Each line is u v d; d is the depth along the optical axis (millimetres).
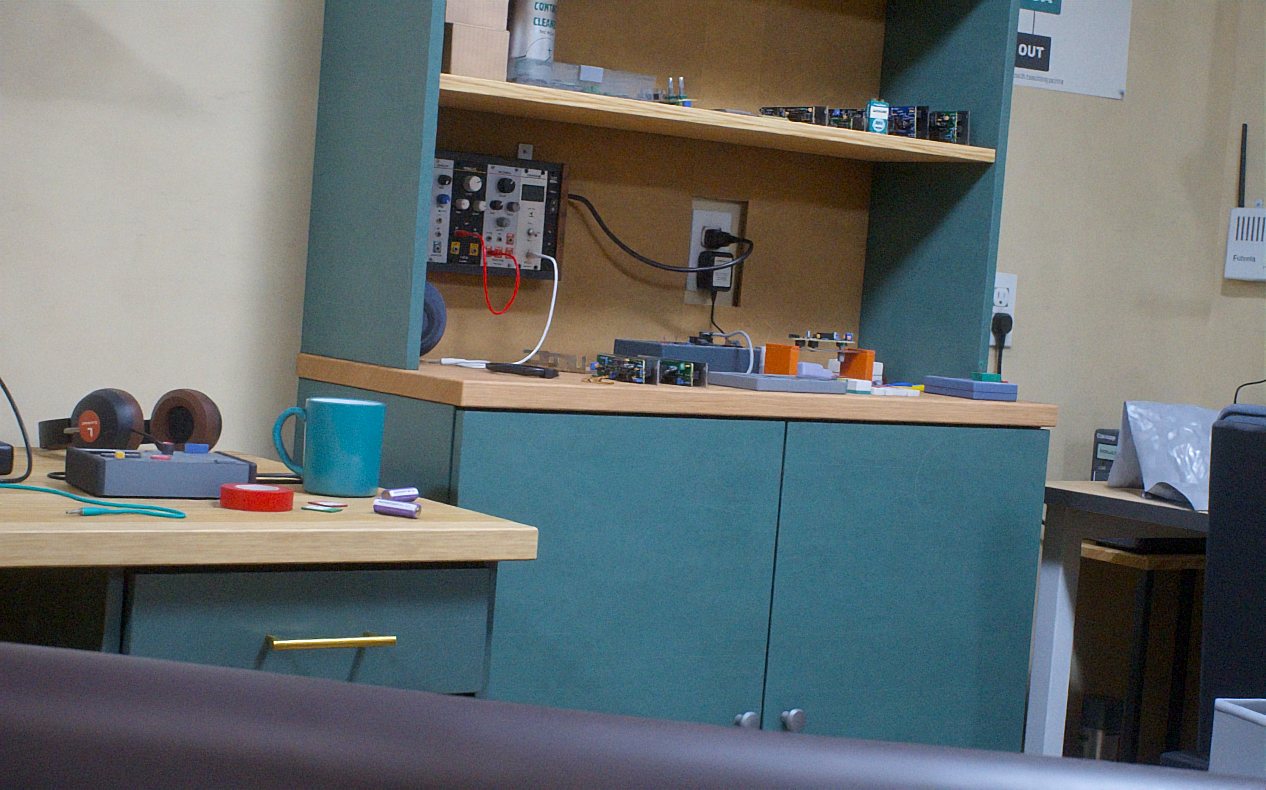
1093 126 3553
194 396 2467
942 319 3130
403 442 2530
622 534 2574
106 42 2570
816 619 2764
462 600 2111
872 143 2920
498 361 2905
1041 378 3539
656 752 973
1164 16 3626
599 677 2574
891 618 2839
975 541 2915
